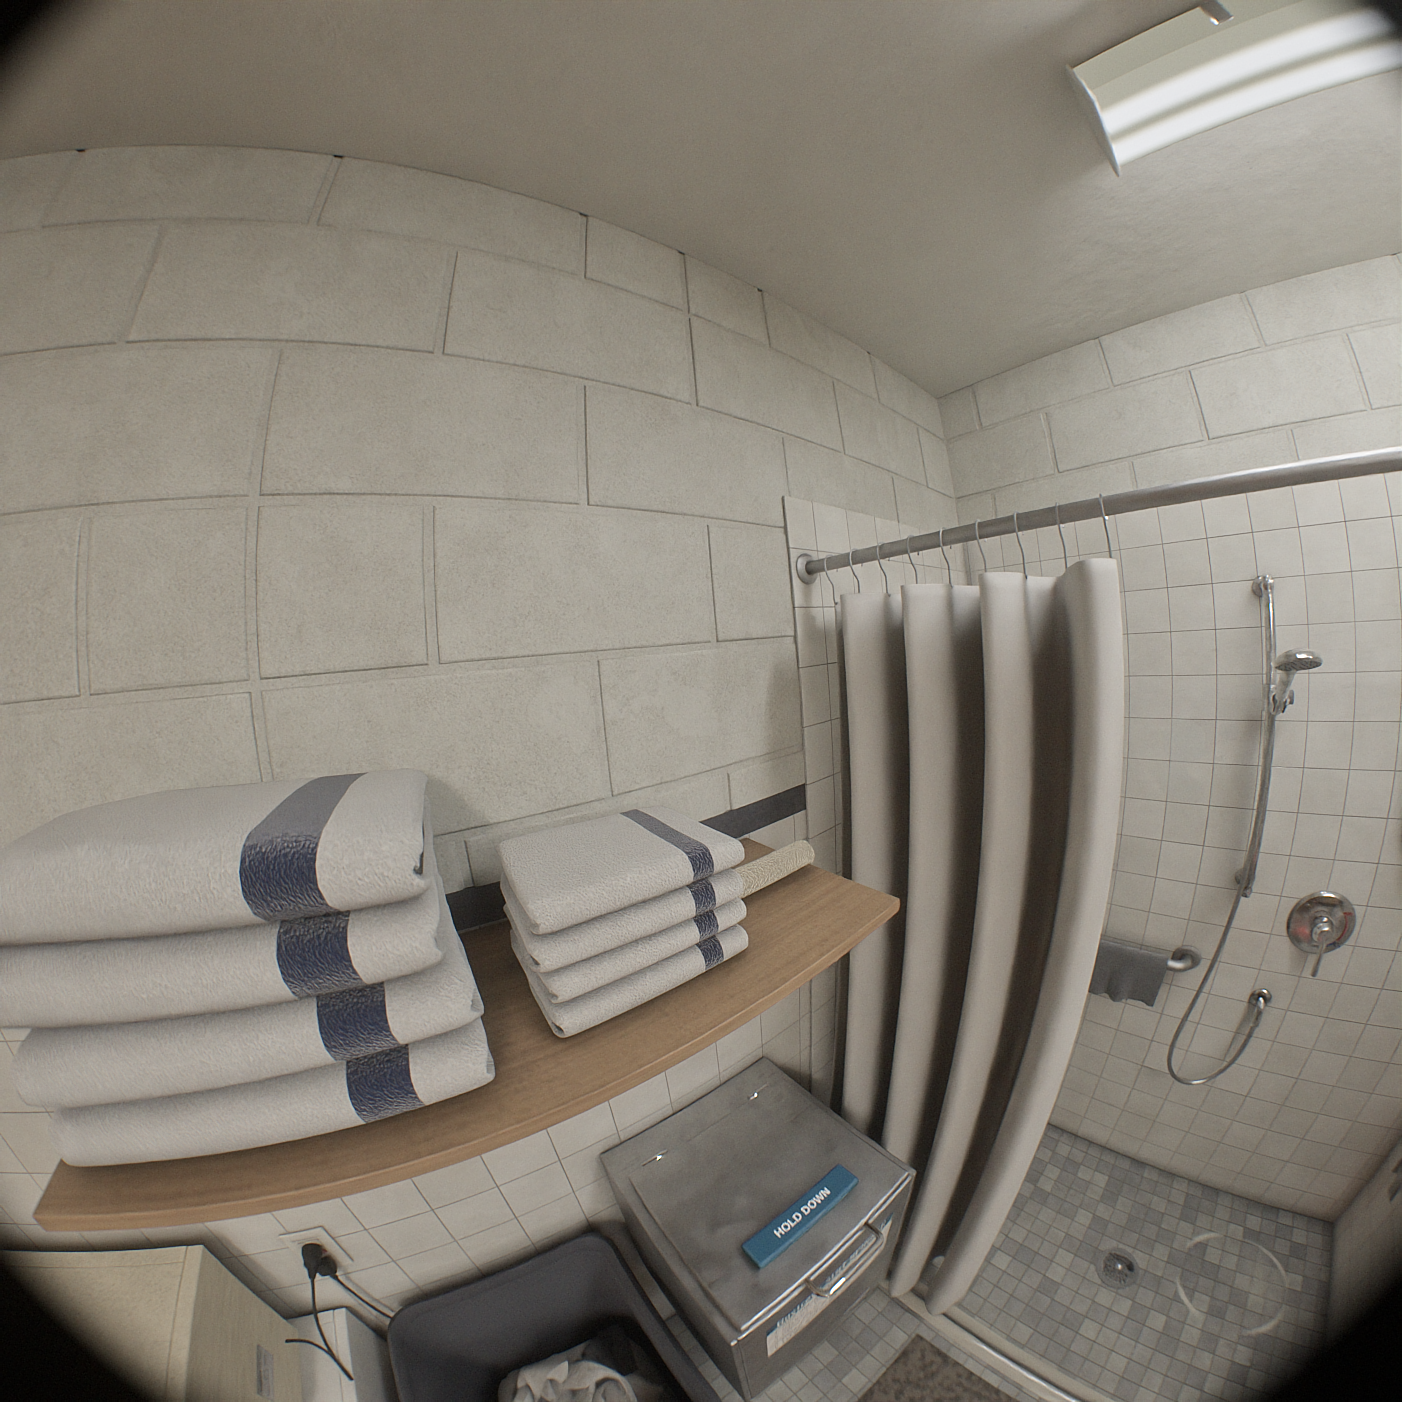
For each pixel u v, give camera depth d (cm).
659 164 49.0
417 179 41.0
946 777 57.7
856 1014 65.9
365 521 42.1
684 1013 33.8
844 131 43.0
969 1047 48.5
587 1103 24.7
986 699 49.2
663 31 27.9
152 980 12.5
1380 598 40.7
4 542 16.6
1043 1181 74.2
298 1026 17.6
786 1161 48.4
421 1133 19.4
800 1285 28.7
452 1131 20.1
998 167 44.7
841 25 26.6
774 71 33.9
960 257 67.2
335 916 21.2
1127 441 84.8
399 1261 29.7
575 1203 48.3
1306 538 53.4
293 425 36.6
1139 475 84.1
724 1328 23.9
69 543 21.9
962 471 125.0
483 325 49.2
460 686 48.5
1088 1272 41.1
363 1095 18.6
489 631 50.7
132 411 24.9
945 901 58.4
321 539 39.3
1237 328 55.6
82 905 10.6
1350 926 40.2
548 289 54.3
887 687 67.1
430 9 19.1
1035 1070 40.7
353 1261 25.7
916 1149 62.9
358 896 20.4
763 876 53.1
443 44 23.9
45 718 20.1
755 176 52.2
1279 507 57.5
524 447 53.3
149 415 26.3
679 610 66.8
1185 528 76.4
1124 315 73.3
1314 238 29.1
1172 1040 64.3
